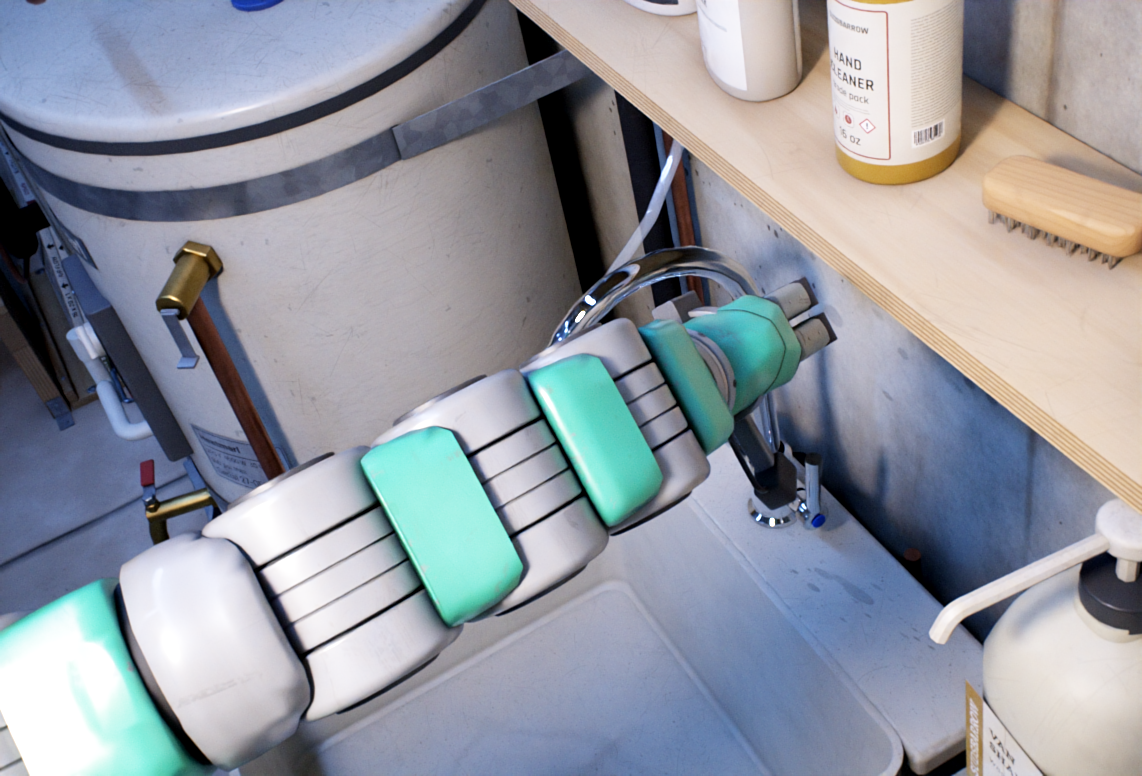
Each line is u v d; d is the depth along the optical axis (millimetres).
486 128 1415
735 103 974
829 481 1502
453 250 1438
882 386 1279
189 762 528
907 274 815
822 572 1270
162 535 1909
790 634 1251
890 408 1285
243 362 1460
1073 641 853
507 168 1466
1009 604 1258
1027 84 897
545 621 1671
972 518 1243
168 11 1375
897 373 1240
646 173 1433
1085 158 860
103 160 1301
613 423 604
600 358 619
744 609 1336
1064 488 1082
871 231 849
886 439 1324
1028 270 799
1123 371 732
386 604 537
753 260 1409
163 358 1517
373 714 1620
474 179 1421
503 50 1426
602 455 595
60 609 528
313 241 1352
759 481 745
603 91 1570
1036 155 871
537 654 1641
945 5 797
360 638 531
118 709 515
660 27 1064
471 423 567
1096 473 707
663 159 1501
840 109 862
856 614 1231
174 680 516
